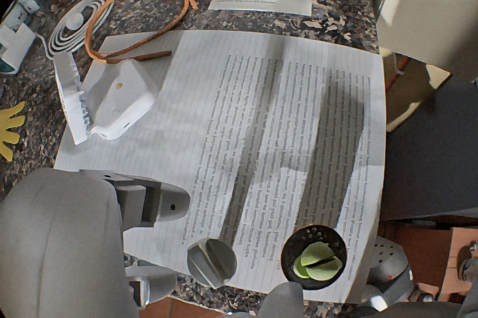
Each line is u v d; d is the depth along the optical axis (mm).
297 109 266
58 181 54
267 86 276
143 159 272
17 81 361
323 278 150
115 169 274
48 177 53
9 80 372
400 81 679
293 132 261
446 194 526
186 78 291
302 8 301
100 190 63
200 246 180
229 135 267
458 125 495
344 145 252
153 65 303
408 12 292
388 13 315
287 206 244
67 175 62
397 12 303
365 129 253
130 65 279
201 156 265
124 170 272
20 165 301
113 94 271
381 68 268
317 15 297
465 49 295
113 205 61
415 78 633
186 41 306
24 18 445
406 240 891
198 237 246
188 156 267
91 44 337
